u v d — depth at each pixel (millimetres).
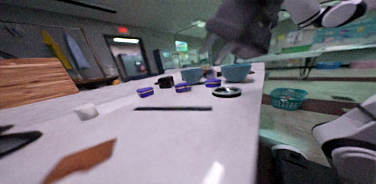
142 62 5370
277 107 1579
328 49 3519
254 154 164
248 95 402
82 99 481
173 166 161
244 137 200
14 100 523
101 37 2453
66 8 1844
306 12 375
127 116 353
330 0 361
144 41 3259
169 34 3964
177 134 232
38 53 1832
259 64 929
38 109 390
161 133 243
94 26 2333
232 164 153
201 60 5410
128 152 199
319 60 4031
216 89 497
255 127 223
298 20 404
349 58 3587
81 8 1896
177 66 4061
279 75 3650
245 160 156
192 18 2955
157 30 3550
